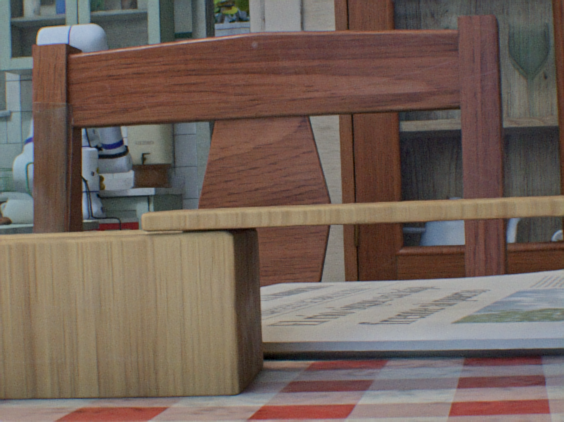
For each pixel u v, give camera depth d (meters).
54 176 1.285
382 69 1.233
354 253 2.275
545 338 0.464
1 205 4.991
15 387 0.412
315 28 2.644
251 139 1.262
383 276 2.270
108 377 0.410
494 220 1.196
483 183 1.199
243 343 0.420
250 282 0.444
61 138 1.286
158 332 0.408
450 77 1.220
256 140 1.261
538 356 0.470
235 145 1.265
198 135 6.899
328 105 1.243
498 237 1.194
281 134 1.256
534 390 0.391
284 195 1.253
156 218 0.408
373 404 0.379
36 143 1.291
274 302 0.631
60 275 0.411
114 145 6.275
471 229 1.199
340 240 2.642
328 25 2.640
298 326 0.500
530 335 0.467
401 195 2.270
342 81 1.240
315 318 0.533
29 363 0.412
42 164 1.289
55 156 1.286
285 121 1.256
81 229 1.315
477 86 1.205
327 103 1.244
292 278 1.247
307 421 0.355
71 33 6.059
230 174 1.264
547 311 0.520
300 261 1.246
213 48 1.265
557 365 0.444
